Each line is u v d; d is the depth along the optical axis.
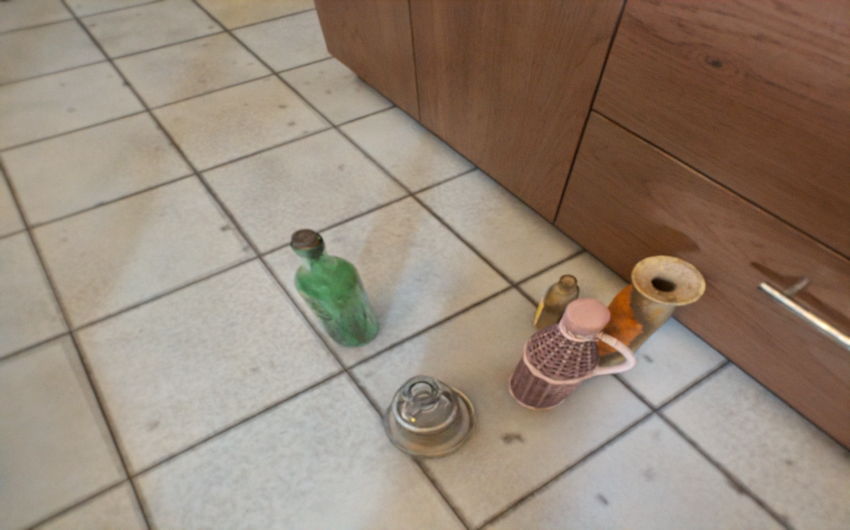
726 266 0.538
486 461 0.643
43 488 0.626
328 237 0.886
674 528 0.593
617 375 0.717
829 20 0.332
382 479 0.629
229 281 0.826
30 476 0.635
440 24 0.691
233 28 1.365
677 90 0.454
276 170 0.999
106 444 0.659
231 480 0.630
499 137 0.748
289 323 0.775
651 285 0.489
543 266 0.843
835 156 0.379
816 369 0.525
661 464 0.639
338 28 0.977
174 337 0.760
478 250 0.865
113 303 0.800
